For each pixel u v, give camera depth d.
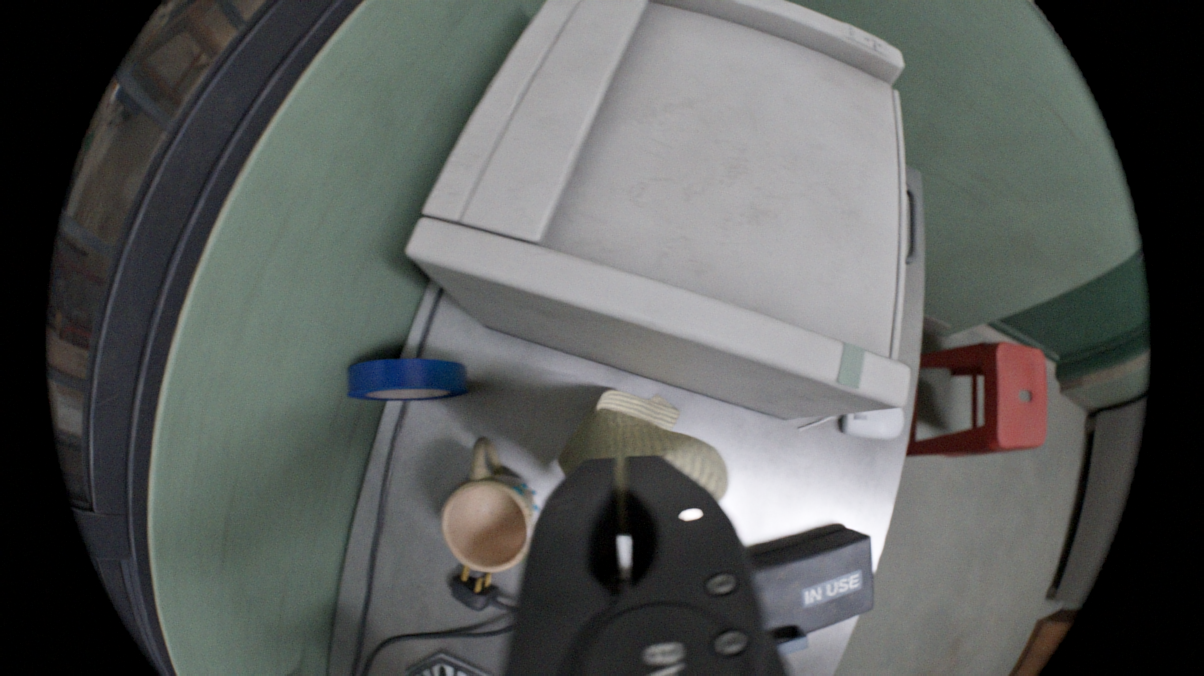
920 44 0.378
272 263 0.246
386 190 0.355
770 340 0.239
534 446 0.434
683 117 0.307
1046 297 0.697
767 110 0.309
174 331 0.173
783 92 0.313
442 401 0.445
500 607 0.375
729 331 0.241
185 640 0.155
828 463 0.423
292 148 0.228
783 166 0.297
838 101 0.313
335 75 0.237
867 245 0.283
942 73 0.400
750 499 0.418
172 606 0.154
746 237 0.285
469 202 0.261
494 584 0.404
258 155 0.201
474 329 0.461
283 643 0.299
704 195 0.292
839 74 0.320
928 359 0.965
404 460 0.432
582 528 0.122
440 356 0.455
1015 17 0.214
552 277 0.249
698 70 0.318
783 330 0.240
